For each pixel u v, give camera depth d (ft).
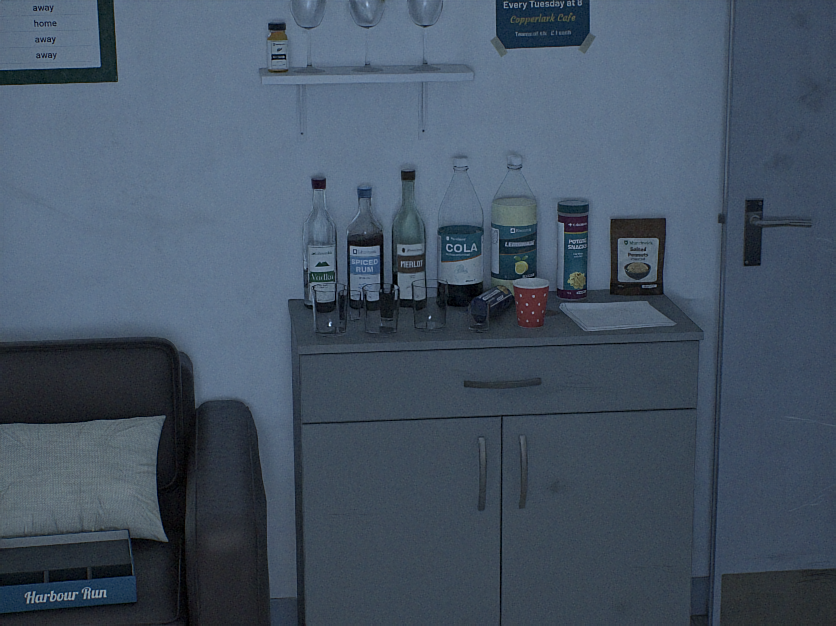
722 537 13.712
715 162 13.584
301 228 13.348
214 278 13.365
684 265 13.752
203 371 13.526
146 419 12.342
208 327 13.449
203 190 13.197
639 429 12.603
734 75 12.856
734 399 13.452
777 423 13.538
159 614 10.975
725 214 13.150
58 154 13.015
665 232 13.381
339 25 13.020
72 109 12.949
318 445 12.366
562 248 13.254
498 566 12.733
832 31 12.859
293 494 13.841
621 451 12.628
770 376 13.441
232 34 12.949
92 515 11.845
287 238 13.354
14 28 12.761
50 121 12.952
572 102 13.349
